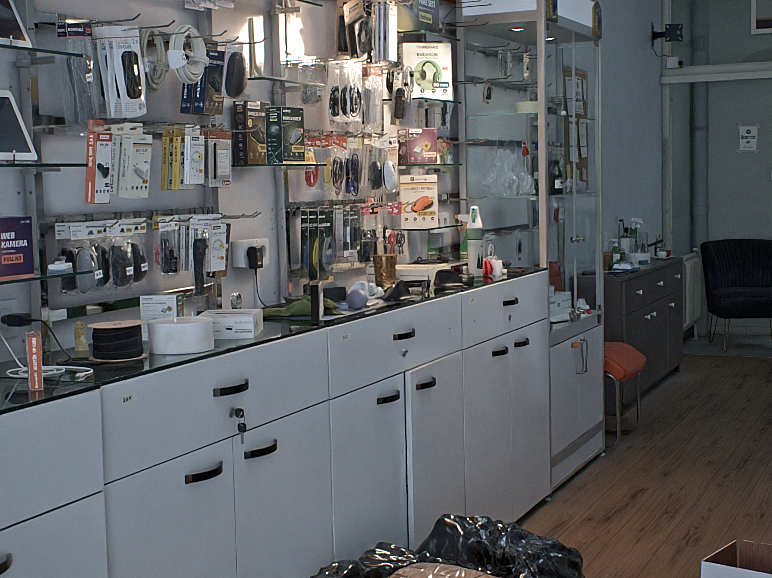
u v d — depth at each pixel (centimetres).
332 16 429.5
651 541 465.2
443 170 517.1
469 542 360.5
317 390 330.5
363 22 430.7
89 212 309.9
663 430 662.8
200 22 352.7
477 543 361.2
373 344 361.3
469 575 310.0
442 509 410.3
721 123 1027.8
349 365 347.0
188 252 337.0
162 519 266.0
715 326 981.3
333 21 430.2
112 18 317.3
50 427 230.5
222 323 307.0
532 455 500.7
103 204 315.0
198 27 353.4
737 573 329.5
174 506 270.0
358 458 353.2
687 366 876.4
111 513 249.7
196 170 324.6
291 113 369.3
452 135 534.4
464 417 429.5
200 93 337.6
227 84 342.9
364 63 453.4
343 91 405.1
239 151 369.1
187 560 275.0
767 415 696.7
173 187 323.7
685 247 1018.8
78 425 237.9
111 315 318.6
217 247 334.8
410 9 466.9
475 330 438.2
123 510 253.3
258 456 298.5
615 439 643.2
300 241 402.0
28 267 266.7
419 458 389.6
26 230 265.9
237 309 323.7
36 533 227.5
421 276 438.5
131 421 255.3
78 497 238.3
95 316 312.7
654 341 768.0
